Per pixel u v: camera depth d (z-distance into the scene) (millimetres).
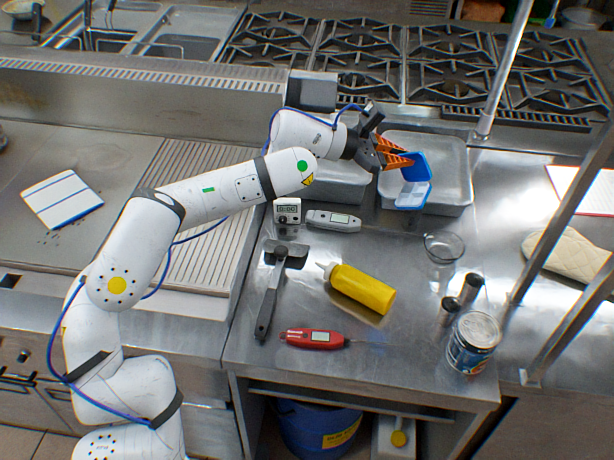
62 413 1491
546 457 1293
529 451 1282
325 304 1141
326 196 1371
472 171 1531
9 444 1759
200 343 1064
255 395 1455
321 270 1214
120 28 2307
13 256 1236
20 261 1226
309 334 1062
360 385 1018
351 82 1946
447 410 1253
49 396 1400
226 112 1514
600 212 1400
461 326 978
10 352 1216
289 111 872
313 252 1256
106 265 687
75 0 2400
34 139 1590
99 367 740
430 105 1815
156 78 1553
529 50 2085
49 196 1380
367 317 1118
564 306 1171
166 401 756
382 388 1013
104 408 728
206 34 2275
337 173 1326
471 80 2063
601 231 1352
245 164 798
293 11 2417
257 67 1520
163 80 1543
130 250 696
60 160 1514
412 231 1314
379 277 1201
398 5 3668
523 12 1335
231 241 1285
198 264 1232
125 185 1436
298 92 1516
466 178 1369
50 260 1229
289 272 1208
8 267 1244
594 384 1031
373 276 1203
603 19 3656
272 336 1079
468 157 1581
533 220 1379
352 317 1117
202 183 805
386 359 1043
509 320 1141
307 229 1314
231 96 1468
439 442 1380
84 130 1630
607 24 4020
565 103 1780
